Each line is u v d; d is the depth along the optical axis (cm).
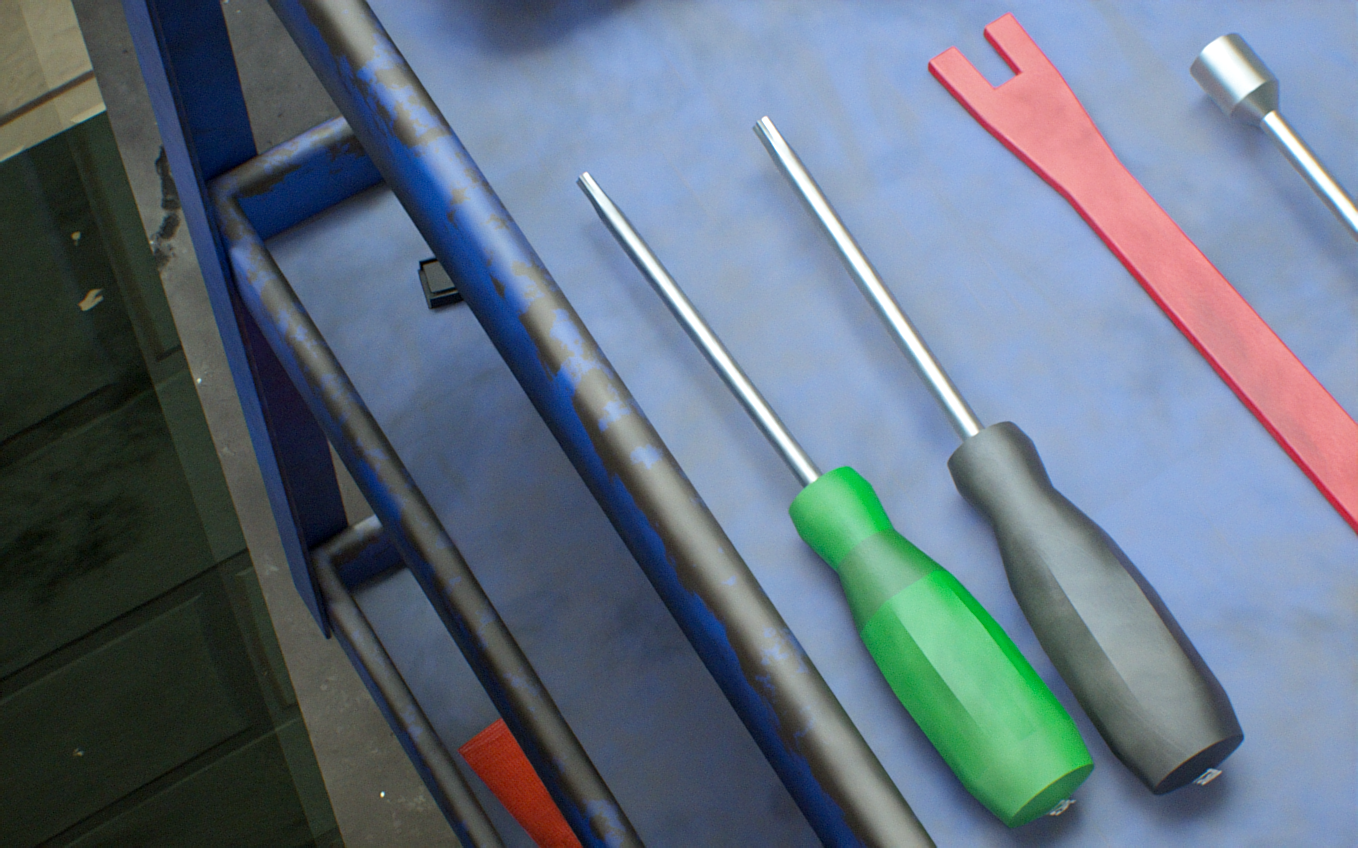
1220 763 67.5
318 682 154.9
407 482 104.0
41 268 40.7
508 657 101.2
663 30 76.9
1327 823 68.2
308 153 109.5
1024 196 74.9
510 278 69.4
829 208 73.0
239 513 158.8
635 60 76.6
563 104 76.0
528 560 107.1
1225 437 72.2
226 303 112.7
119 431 45.6
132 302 42.8
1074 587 67.8
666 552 67.6
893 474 71.8
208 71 103.8
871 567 68.4
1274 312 73.6
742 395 71.0
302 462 132.2
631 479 67.5
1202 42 76.8
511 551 107.2
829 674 69.7
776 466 71.9
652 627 106.0
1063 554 68.2
